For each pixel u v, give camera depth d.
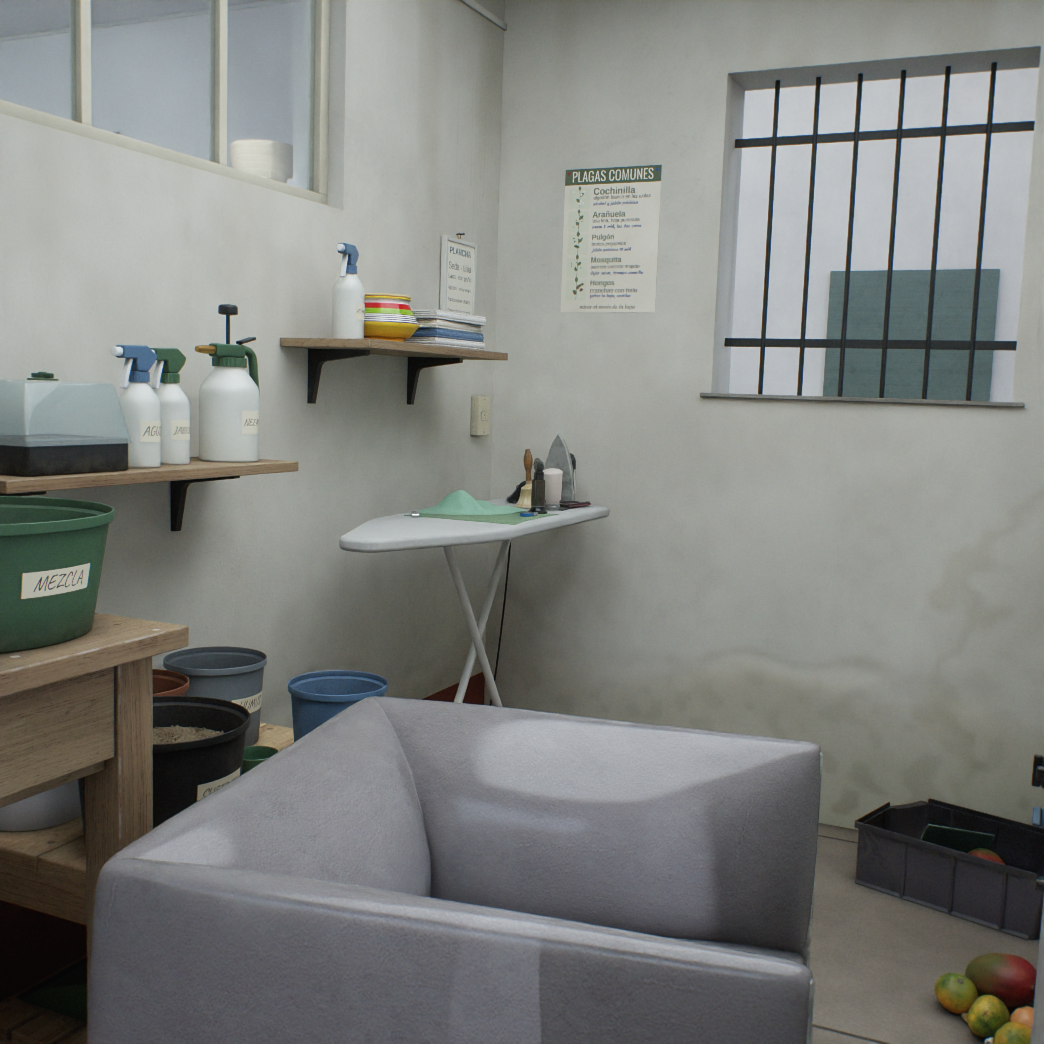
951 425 3.048
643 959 0.987
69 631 1.371
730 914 1.560
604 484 3.477
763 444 3.263
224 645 2.512
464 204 3.343
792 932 1.597
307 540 2.763
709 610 3.373
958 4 2.951
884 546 3.148
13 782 1.297
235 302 2.456
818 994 2.336
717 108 3.233
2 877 1.805
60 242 2.019
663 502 3.403
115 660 1.372
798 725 3.292
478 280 3.459
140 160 2.176
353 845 1.380
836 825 3.272
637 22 3.308
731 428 3.298
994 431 3.005
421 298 3.162
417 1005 1.036
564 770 1.589
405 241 3.063
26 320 1.966
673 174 3.303
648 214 3.343
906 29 3.008
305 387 2.708
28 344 1.973
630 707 3.506
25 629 1.313
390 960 1.041
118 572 2.207
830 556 3.212
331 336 2.788
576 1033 1.000
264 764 1.427
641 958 0.987
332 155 2.791
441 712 1.703
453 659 3.504
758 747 1.593
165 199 2.243
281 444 2.641
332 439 2.826
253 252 2.497
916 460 3.093
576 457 3.508
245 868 1.224
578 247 3.443
